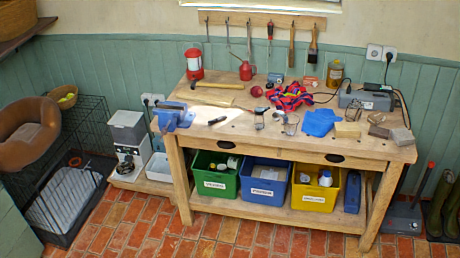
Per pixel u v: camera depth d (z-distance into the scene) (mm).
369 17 1746
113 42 2221
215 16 1935
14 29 1840
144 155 2544
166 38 2117
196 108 1853
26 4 1861
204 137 1733
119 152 2525
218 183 2107
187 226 2338
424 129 2071
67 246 2168
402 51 1813
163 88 2368
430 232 2132
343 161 1692
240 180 2061
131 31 2149
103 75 2418
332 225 2028
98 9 2094
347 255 2096
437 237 2120
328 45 1902
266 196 2083
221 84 1989
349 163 1690
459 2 1547
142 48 2202
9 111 2053
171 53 2178
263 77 2079
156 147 2536
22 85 2338
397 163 1604
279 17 1852
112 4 2051
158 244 2228
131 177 2475
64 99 2330
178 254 2166
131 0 2008
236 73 2129
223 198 2197
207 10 1922
